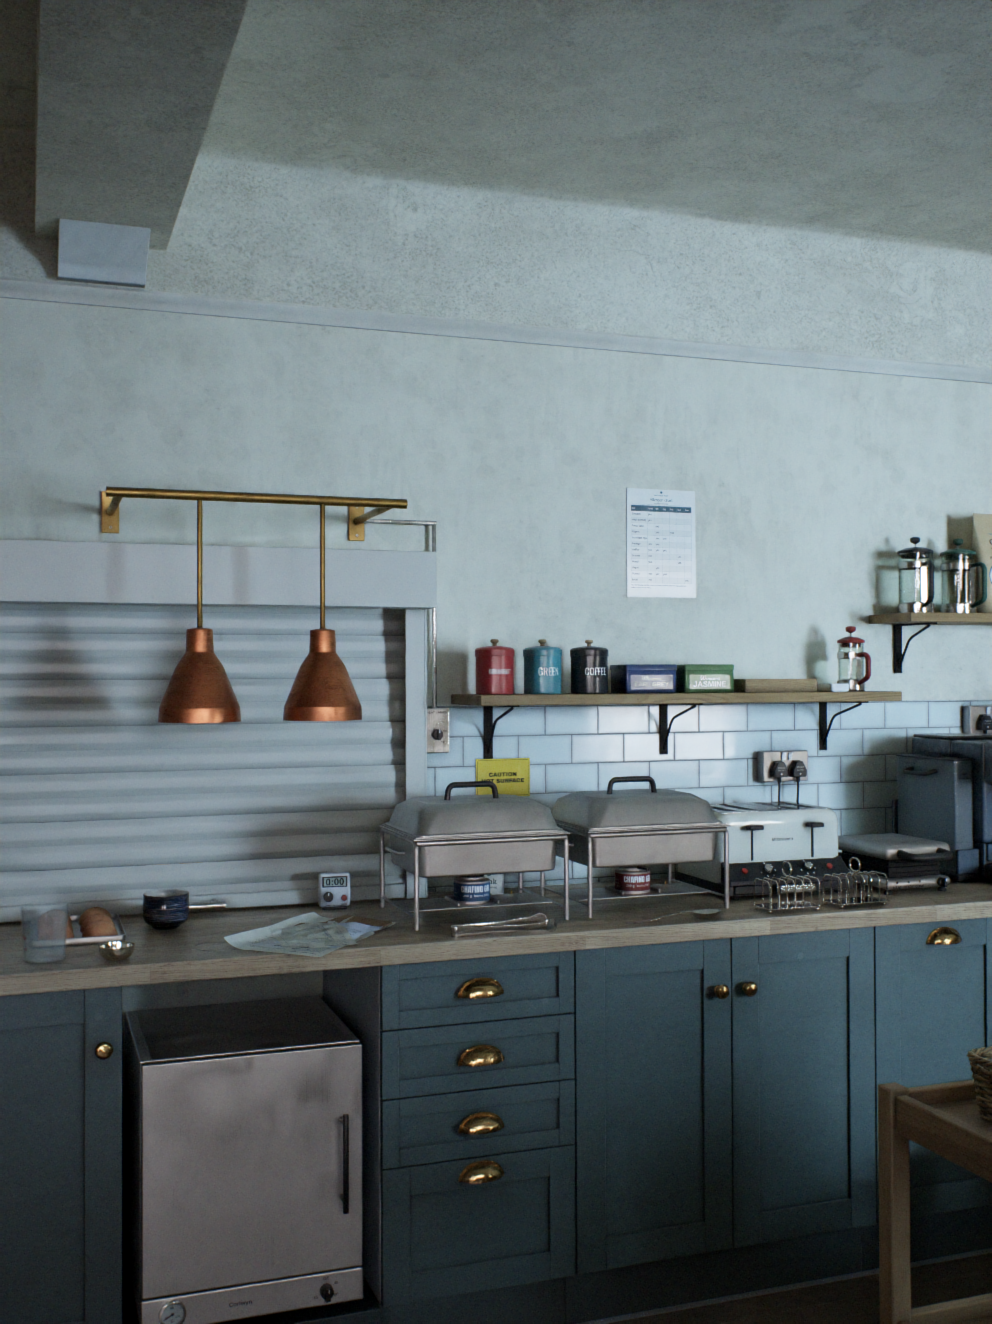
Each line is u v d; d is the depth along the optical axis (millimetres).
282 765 3228
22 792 3015
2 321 3069
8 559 2905
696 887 3240
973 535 3875
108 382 3146
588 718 3544
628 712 3584
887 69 2799
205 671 2803
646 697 3345
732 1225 3029
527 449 3504
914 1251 3265
